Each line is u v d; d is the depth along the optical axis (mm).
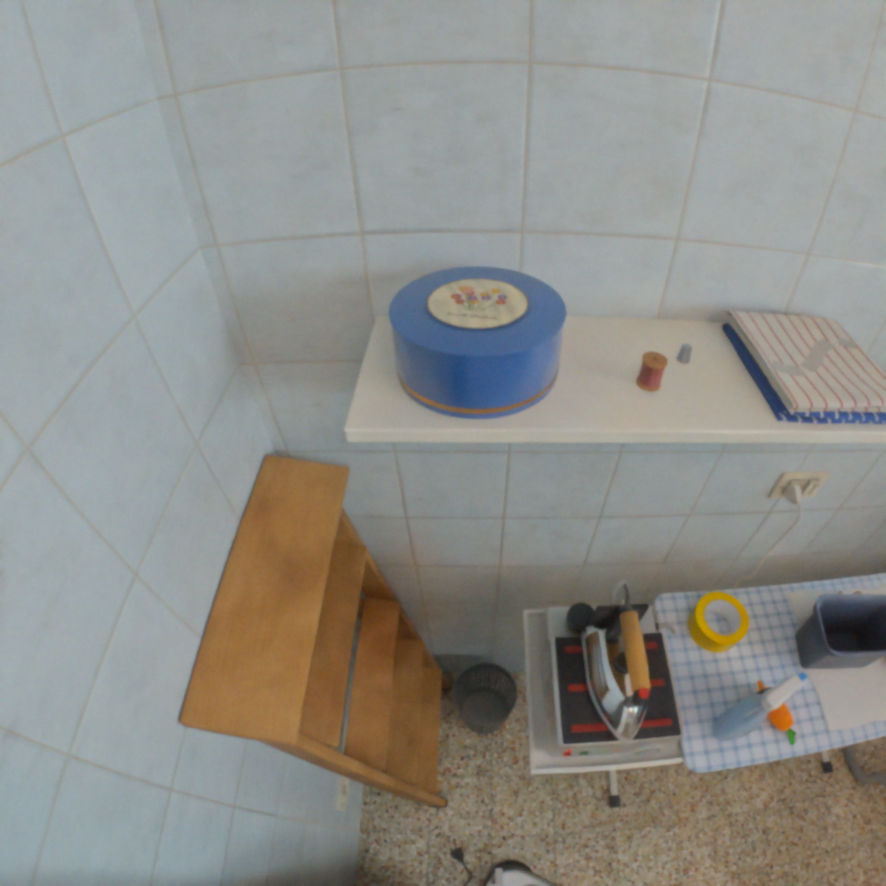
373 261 616
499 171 531
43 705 316
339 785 1168
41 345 341
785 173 505
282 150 508
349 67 445
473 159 521
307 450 875
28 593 320
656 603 993
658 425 512
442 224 580
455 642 1507
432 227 583
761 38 398
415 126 494
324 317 677
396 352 528
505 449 866
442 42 429
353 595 884
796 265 592
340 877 1080
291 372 747
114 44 360
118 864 354
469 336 479
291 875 776
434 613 1350
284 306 663
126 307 454
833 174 496
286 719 547
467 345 470
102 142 379
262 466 811
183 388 576
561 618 910
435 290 543
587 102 470
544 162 522
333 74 450
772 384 529
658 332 640
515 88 463
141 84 417
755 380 566
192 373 596
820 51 396
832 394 498
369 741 903
